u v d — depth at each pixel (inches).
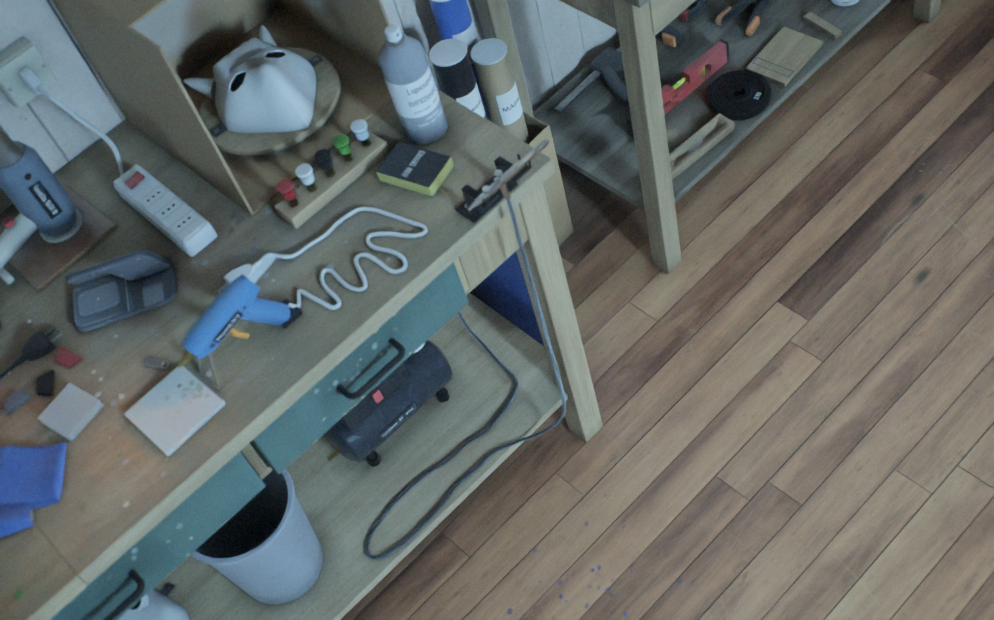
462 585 88.33
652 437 92.38
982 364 90.49
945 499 84.92
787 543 85.31
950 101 106.03
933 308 94.14
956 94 106.36
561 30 104.50
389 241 66.89
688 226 103.65
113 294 67.97
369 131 71.10
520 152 68.88
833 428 89.82
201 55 78.31
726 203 104.30
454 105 72.22
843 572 83.31
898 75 109.01
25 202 68.57
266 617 82.50
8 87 69.20
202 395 62.76
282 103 71.00
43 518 60.60
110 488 60.86
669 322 98.25
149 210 69.94
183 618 82.86
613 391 95.47
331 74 74.51
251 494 65.39
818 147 105.93
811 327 95.32
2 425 64.65
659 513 88.59
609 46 110.65
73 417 63.40
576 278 102.76
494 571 88.48
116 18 61.73
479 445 87.14
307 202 68.68
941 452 87.04
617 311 99.90
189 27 76.55
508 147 69.30
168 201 70.06
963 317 93.14
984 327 92.28
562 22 104.03
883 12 114.02
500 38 95.20
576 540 88.64
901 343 92.89
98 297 68.07
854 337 94.02
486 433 87.62
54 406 64.09
